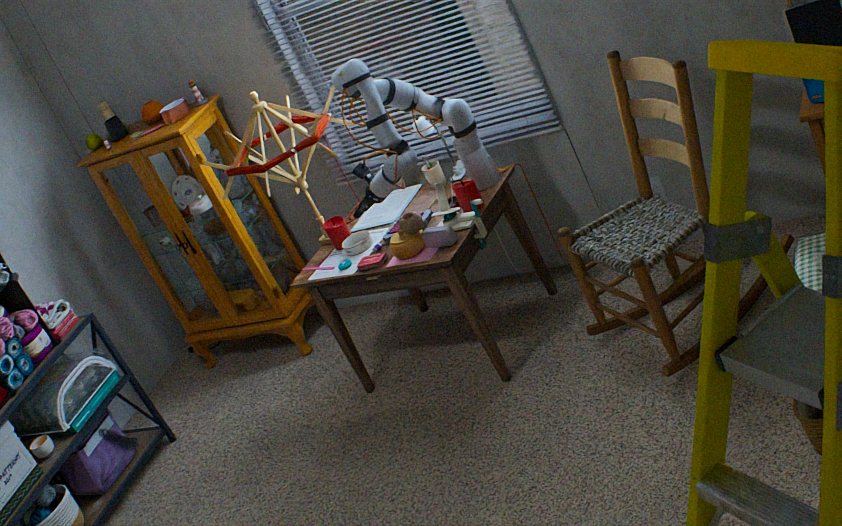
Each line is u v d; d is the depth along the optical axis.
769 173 3.813
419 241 3.600
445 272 3.574
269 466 3.909
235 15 4.088
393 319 4.483
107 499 4.012
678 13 3.584
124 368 4.182
